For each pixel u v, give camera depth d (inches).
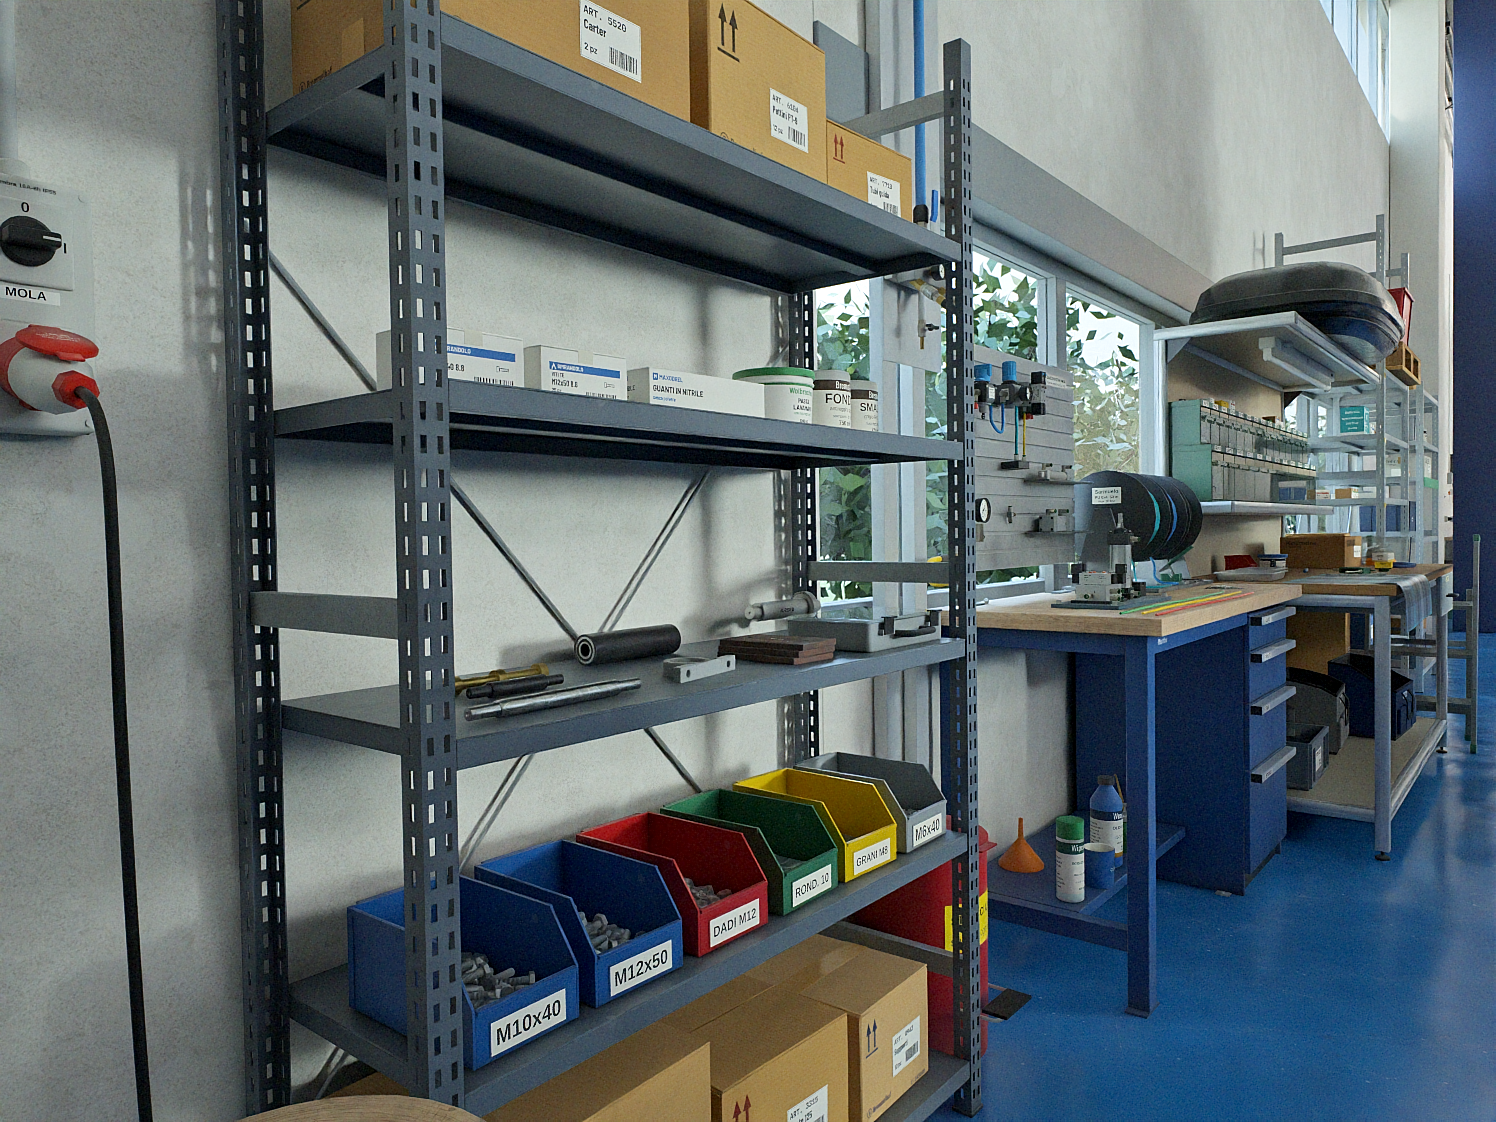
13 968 42.43
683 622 74.40
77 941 44.25
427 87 38.76
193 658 47.94
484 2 43.24
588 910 56.24
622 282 69.51
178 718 47.43
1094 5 137.89
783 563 83.83
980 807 111.98
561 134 51.43
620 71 49.20
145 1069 36.91
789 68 60.71
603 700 48.78
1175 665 121.80
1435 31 349.10
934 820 72.20
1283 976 96.72
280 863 49.32
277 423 48.58
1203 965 99.40
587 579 67.13
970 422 73.86
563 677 53.52
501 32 43.92
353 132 50.77
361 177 54.51
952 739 74.48
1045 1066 81.24
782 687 56.47
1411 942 104.07
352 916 47.33
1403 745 167.36
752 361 80.57
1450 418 545.27
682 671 54.12
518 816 62.78
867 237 70.38
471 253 59.97
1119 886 103.76
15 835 42.47
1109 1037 85.69
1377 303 150.37
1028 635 95.73
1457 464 394.14
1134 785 89.62
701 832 60.17
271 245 50.75
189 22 47.71
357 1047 45.47
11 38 41.58
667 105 51.72
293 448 51.66
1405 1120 73.15
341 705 48.51
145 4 46.24
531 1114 47.75
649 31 50.73
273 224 50.82
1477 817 147.52
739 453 77.80
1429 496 353.95
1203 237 178.99
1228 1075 79.49
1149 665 88.92
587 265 67.04
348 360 53.96
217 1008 48.84
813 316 83.23
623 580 69.68
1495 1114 73.72
